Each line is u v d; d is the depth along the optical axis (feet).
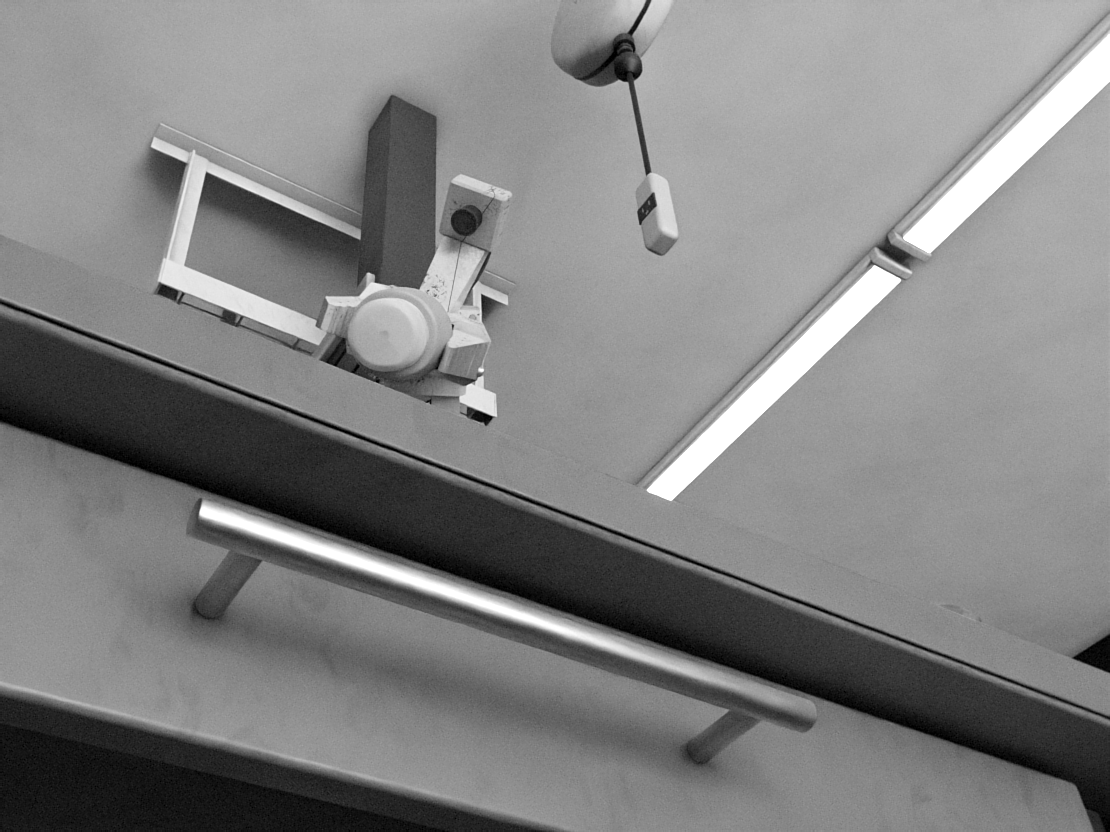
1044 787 1.890
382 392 1.420
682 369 8.849
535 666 1.477
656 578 1.554
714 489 9.780
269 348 1.364
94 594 1.218
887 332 8.687
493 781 1.337
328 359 6.149
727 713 1.487
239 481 1.394
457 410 2.746
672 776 1.485
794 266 8.233
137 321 1.283
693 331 8.599
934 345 8.794
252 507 1.396
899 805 1.679
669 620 1.618
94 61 6.972
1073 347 8.868
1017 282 8.417
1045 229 8.109
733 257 8.157
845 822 1.599
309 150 7.441
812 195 7.836
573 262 8.127
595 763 1.432
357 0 6.787
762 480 9.730
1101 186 7.887
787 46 7.098
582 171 7.633
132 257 7.940
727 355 8.773
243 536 1.183
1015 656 1.809
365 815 1.338
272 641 1.296
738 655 1.682
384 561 1.251
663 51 7.086
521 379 8.848
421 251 6.358
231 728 1.207
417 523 1.458
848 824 1.600
